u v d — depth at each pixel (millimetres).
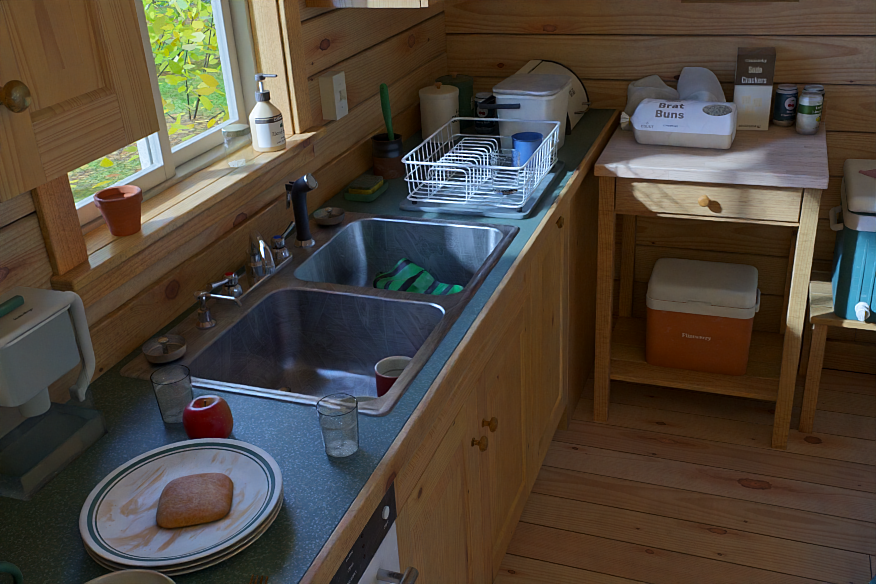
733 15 2804
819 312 2696
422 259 2235
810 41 2762
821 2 2707
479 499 1986
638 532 2485
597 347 2853
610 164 2555
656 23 2891
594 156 2670
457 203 2237
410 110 2858
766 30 2790
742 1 2763
